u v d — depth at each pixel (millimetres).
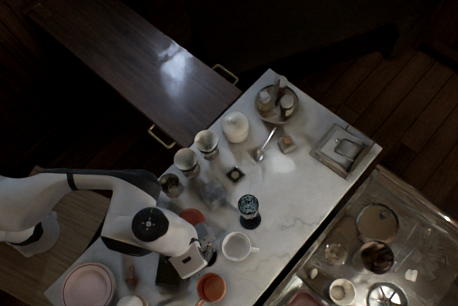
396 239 1310
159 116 1400
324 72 2500
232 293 1161
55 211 1477
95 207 1474
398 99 2399
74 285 1176
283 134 1346
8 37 1665
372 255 1270
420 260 1281
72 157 2370
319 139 1332
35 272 1395
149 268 1201
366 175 2228
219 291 1164
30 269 1400
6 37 1658
